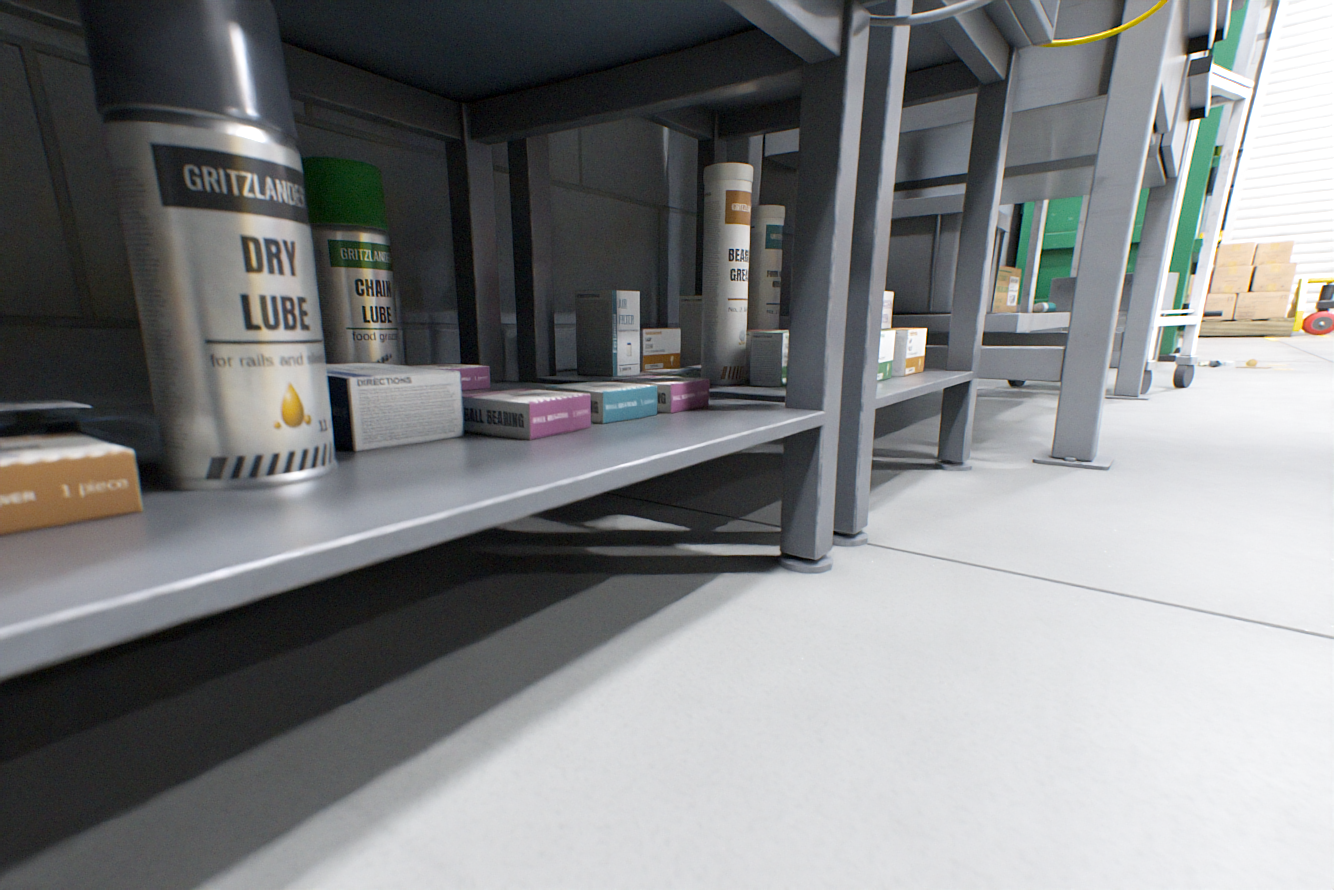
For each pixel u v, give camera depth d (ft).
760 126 3.628
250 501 0.947
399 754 1.171
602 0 1.728
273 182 0.983
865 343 2.075
